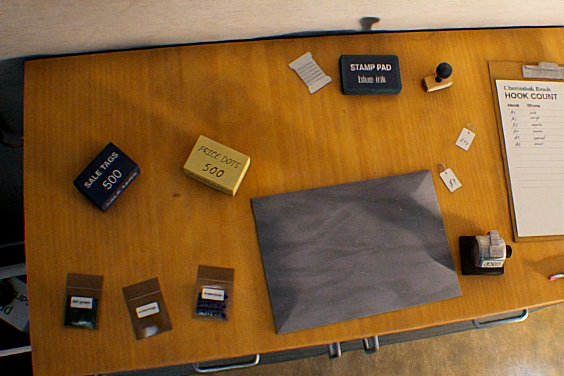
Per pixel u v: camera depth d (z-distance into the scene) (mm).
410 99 1098
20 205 1579
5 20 859
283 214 984
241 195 981
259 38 1071
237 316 924
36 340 844
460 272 1024
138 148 964
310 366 1788
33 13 862
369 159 1047
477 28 1180
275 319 933
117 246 913
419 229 1027
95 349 861
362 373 1816
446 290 1007
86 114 960
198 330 905
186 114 999
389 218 1021
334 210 1005
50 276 876
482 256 983
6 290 1204
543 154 1120
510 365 1922
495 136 1114
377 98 1084
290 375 1768
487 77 1147
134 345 876
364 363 1826
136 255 916
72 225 905
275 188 997
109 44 987
